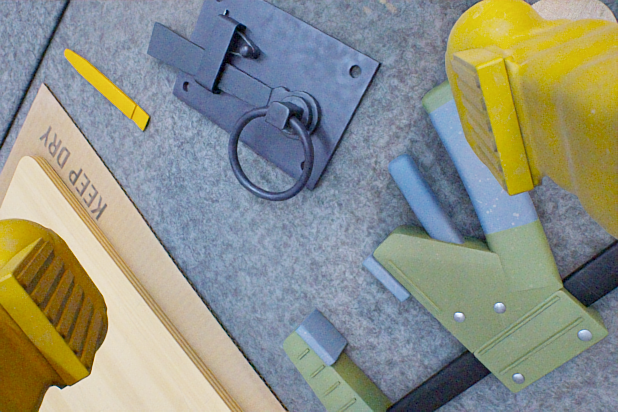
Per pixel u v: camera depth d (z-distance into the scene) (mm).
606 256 225
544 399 267
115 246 424
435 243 254
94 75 398
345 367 312
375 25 275
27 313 96
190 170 368
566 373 258
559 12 226
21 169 456
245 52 300
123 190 408
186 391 395
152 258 401
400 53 271
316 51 292
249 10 310
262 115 288
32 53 432
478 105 95
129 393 435
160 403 415
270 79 312
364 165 295
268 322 357
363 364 322
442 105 238
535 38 97
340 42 283
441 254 254
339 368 308
